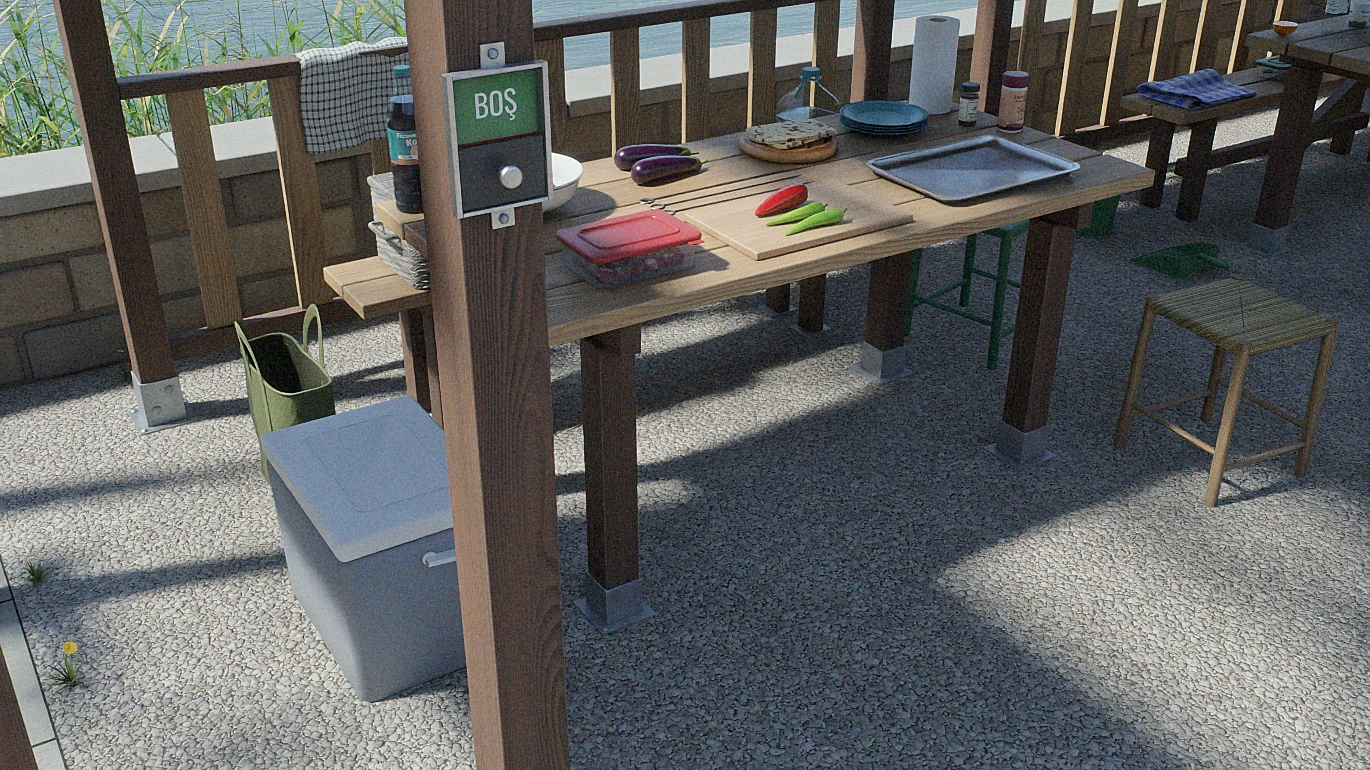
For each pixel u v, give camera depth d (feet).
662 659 8.655
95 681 8.446
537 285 4.252
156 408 11.263
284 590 9.304
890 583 9.400
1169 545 9.829
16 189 11.284
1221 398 11.874
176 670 8.543
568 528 10.002
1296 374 12.296
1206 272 14.446
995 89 15.321
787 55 15.503
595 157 14.389
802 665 8.607
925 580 9.433
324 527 7.807
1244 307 10.311
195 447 11.050
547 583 4.795
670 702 8.288
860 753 7.896
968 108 10.791
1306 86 14.017
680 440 11.179
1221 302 10.394
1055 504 10.319
